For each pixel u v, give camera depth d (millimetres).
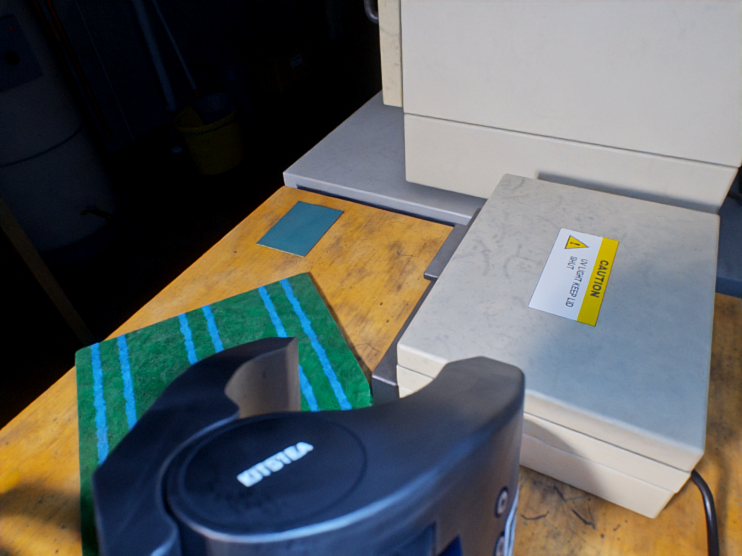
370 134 828
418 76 586
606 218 463
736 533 355
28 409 468
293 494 95
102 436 437
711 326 364
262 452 108
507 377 156
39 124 1697
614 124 519
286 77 3185
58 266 1941
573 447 347
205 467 103
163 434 115
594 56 489
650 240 437
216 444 111
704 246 427
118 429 442
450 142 620
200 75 2935
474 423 119
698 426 307
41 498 404
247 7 3111
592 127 531
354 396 452
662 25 448
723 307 509
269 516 89
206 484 98
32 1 2020
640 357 347
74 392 479
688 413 314
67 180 1836
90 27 2305
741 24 423
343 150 794
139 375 484
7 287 1578
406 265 584
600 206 477
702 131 486
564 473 372
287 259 605
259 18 3226
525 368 346
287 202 695
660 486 331
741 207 627
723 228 600
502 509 133
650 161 526
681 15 438
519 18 498
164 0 2598
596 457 342
